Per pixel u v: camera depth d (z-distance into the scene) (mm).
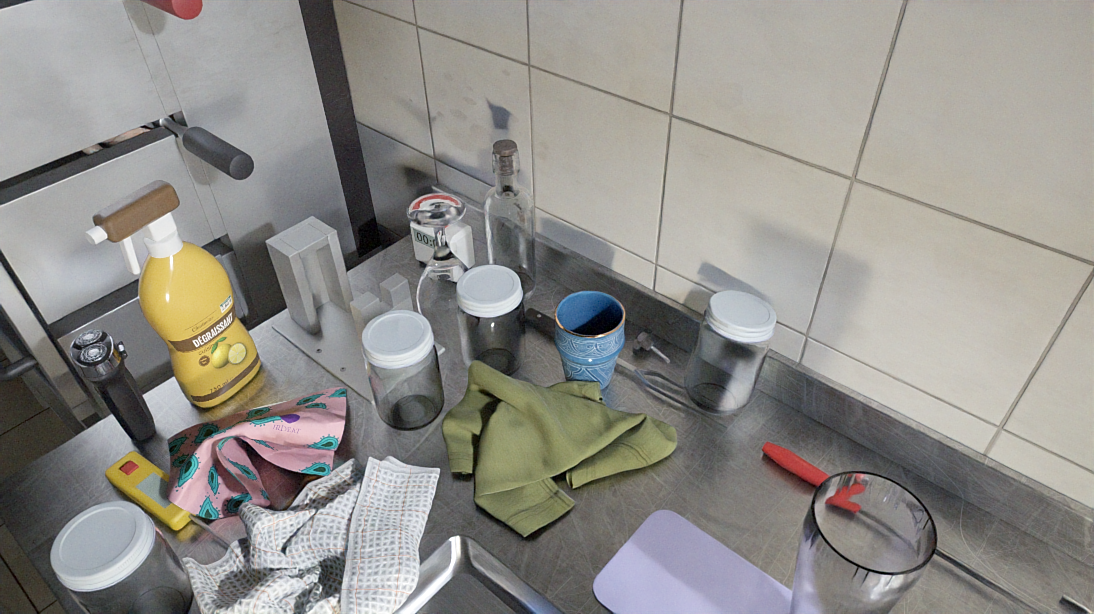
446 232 1022
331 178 1166
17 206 844
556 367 931
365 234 1273
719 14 691
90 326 970
